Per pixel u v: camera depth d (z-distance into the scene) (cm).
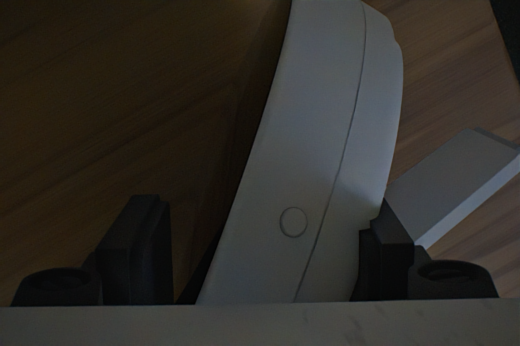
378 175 13.0
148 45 21.8
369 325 6.9
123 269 11.6
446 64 22.9
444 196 16.9
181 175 22.7
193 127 22.4
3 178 22.1
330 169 12.7
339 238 12.6
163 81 22.1
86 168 22.3
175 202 22.8
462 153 18.2
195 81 22.2
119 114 22.1
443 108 23.2
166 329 6.9
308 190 12.6
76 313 7.7
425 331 6.6
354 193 12.8
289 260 12.5
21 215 22.3
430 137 23.3
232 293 12.5
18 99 21.7
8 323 7.3
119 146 22.3
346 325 6.9
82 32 21.5
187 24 21.8
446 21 22.7
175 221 22.9
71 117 22.0
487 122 23.5
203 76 22.2
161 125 22.3
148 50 21.9
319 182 12.6
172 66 22.0
